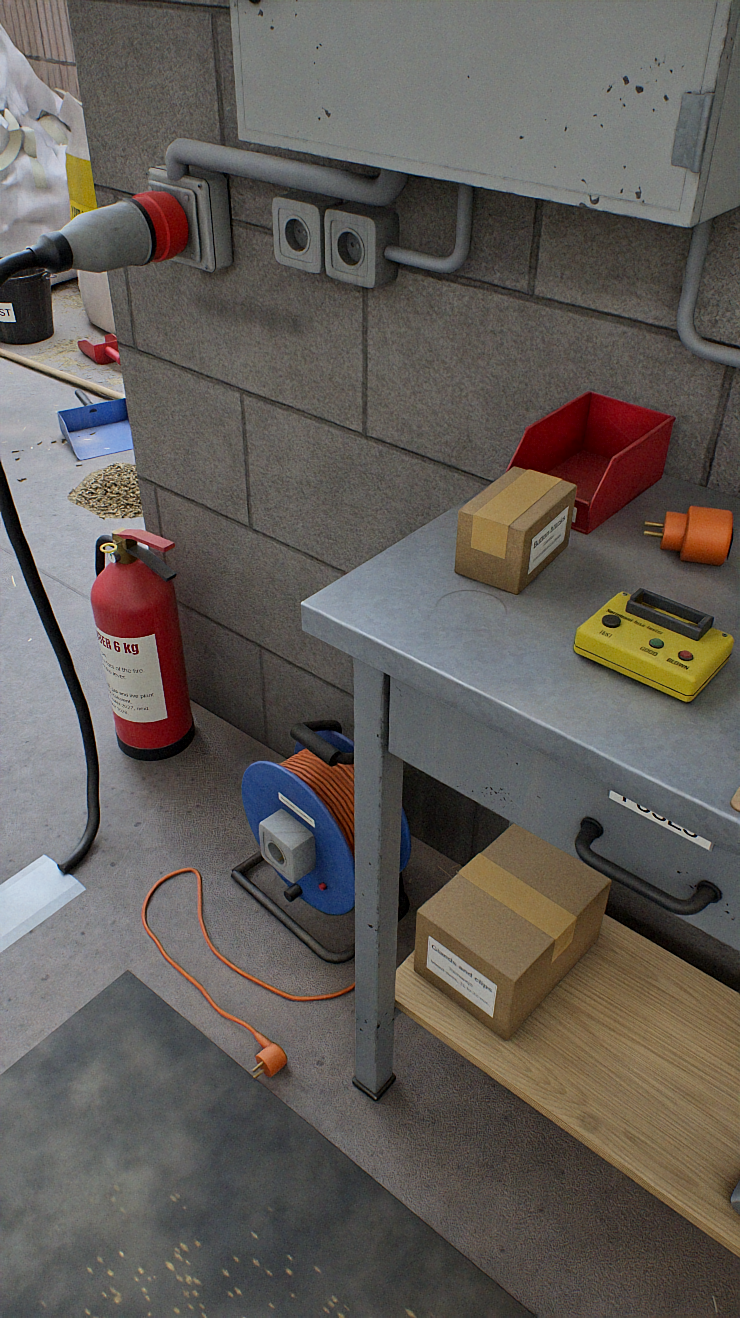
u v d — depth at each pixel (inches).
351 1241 50.56
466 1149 54.51
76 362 142.84
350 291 52.45
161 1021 60.20
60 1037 59.29
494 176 36.80
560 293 44.75
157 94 54.67
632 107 32.56
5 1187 52.46
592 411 45.14
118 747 79.50
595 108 33.33
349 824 60.15
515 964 49.13
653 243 41.02
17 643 90.18
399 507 57.60
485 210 45.21
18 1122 55.21
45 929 65.63
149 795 75.36
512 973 48.72
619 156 33.56
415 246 48.53
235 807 74.48
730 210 38.51
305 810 60.81
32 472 116.25
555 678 33.25
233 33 41.31
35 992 61.90
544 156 35.24
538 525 36.25
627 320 43.31
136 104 56.03
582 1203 52.34
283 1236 50.71
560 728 31.28
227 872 69.58
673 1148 47.21
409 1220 51.39
